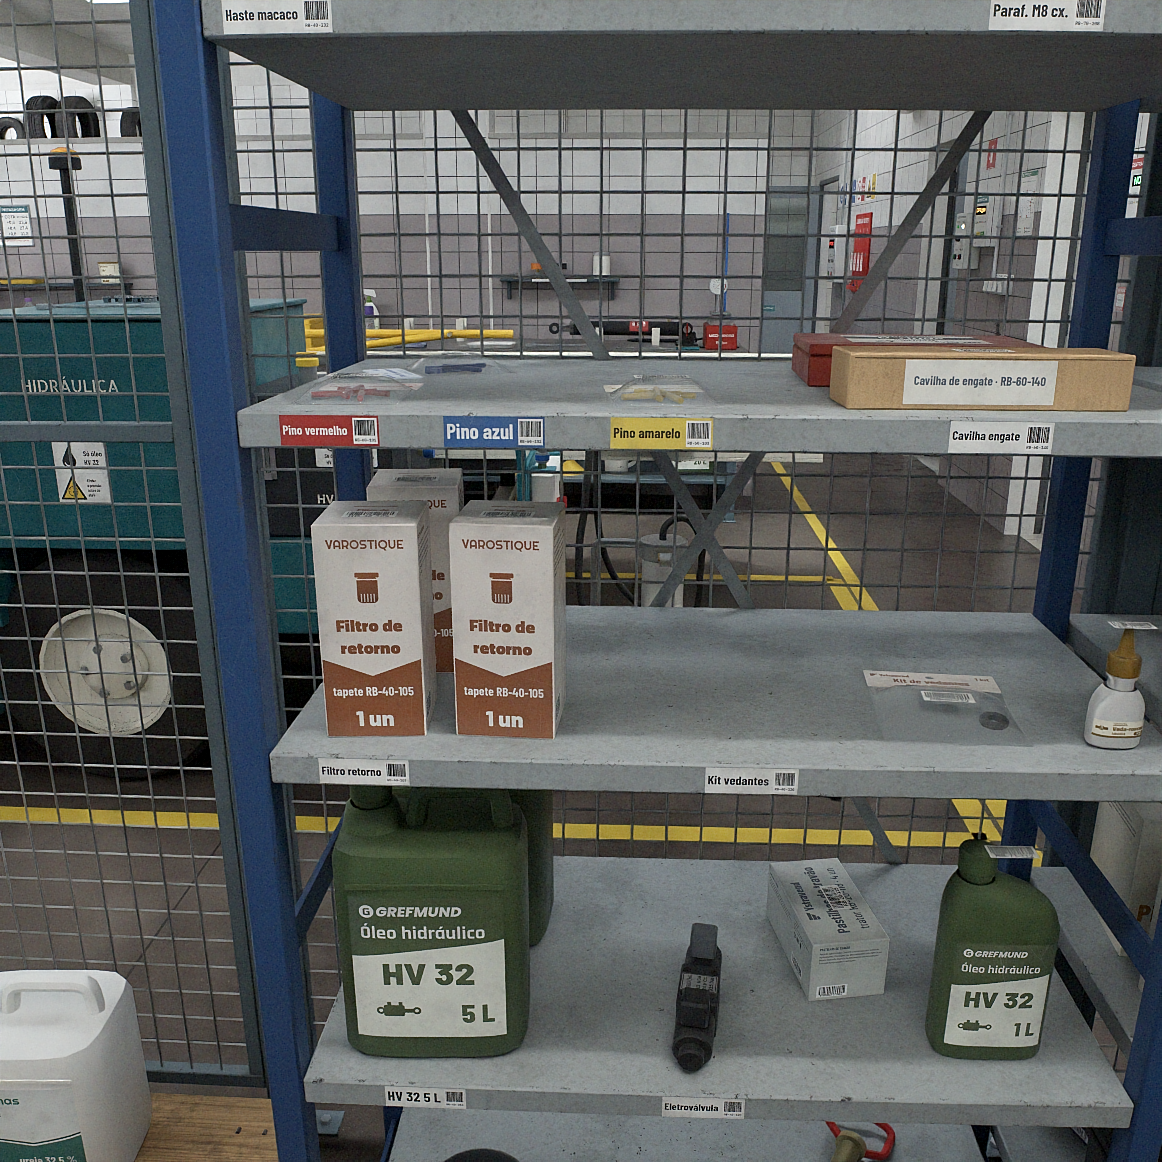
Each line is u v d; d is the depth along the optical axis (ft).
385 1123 5.329
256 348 9.075
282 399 3.125
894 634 4.225
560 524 3.287
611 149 4.131
